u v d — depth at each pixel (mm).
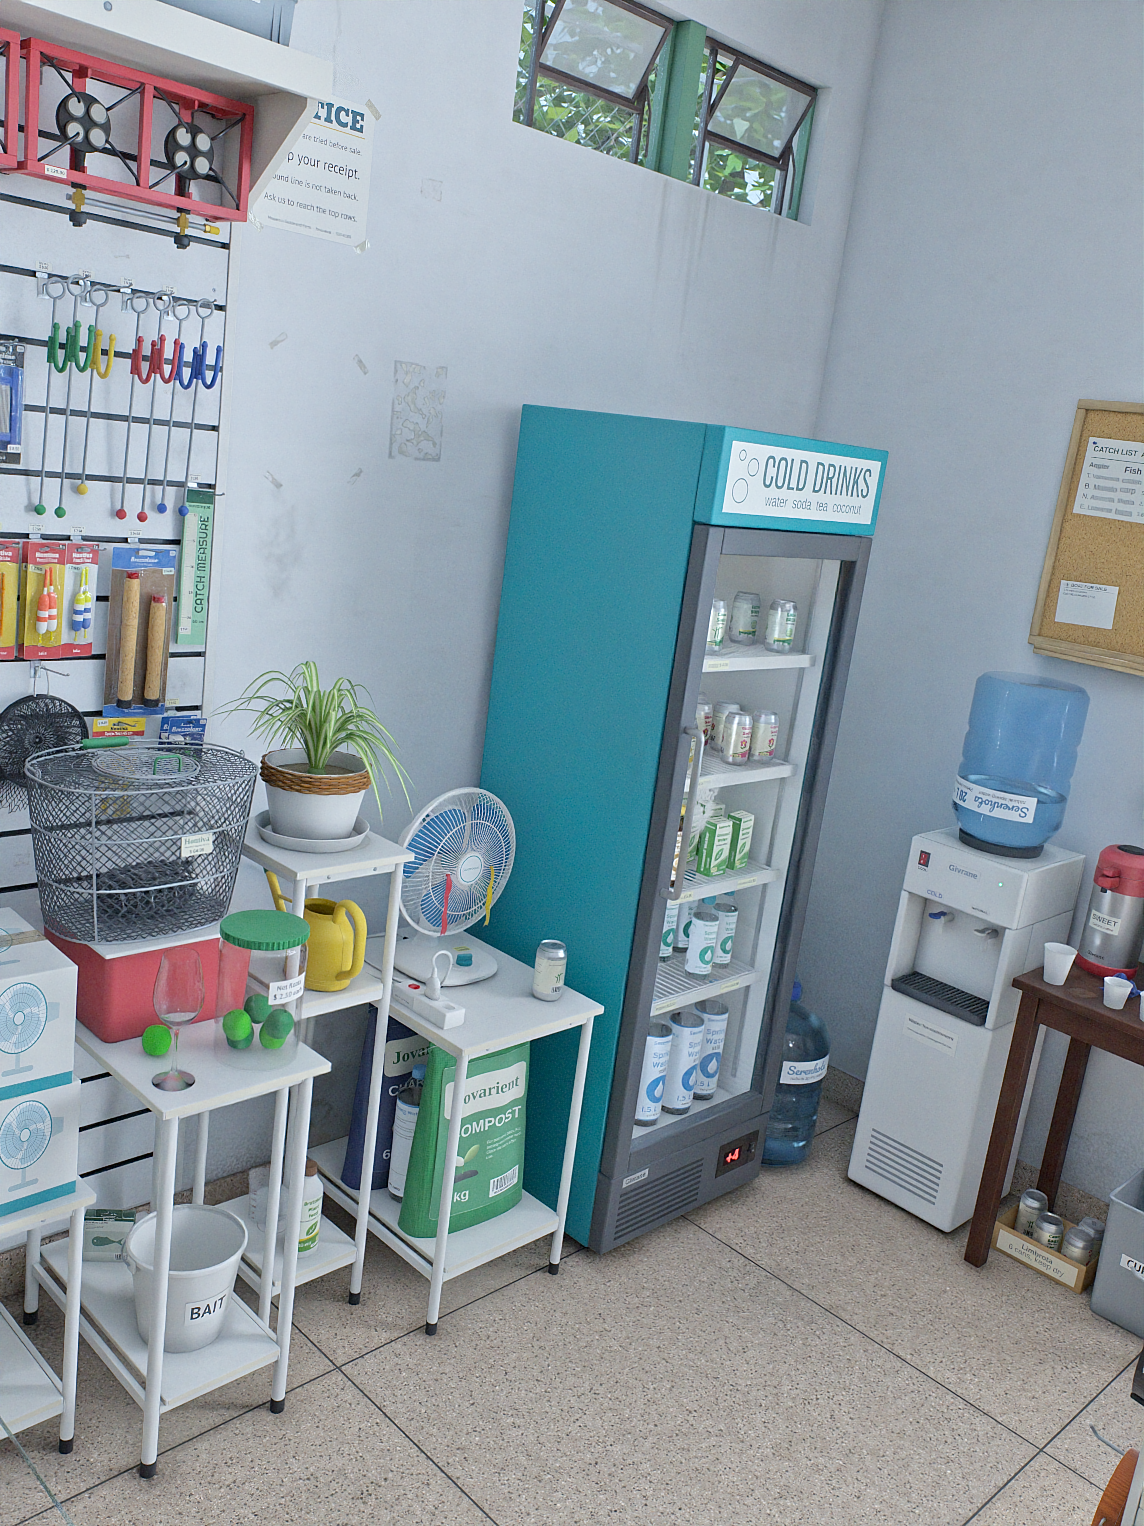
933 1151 3347
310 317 2632
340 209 2618
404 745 3085
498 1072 2851
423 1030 2658
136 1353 2379
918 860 3312
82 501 2384
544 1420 2552
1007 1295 3142
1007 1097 3141
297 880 2420
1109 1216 3066
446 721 3157
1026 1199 3353
